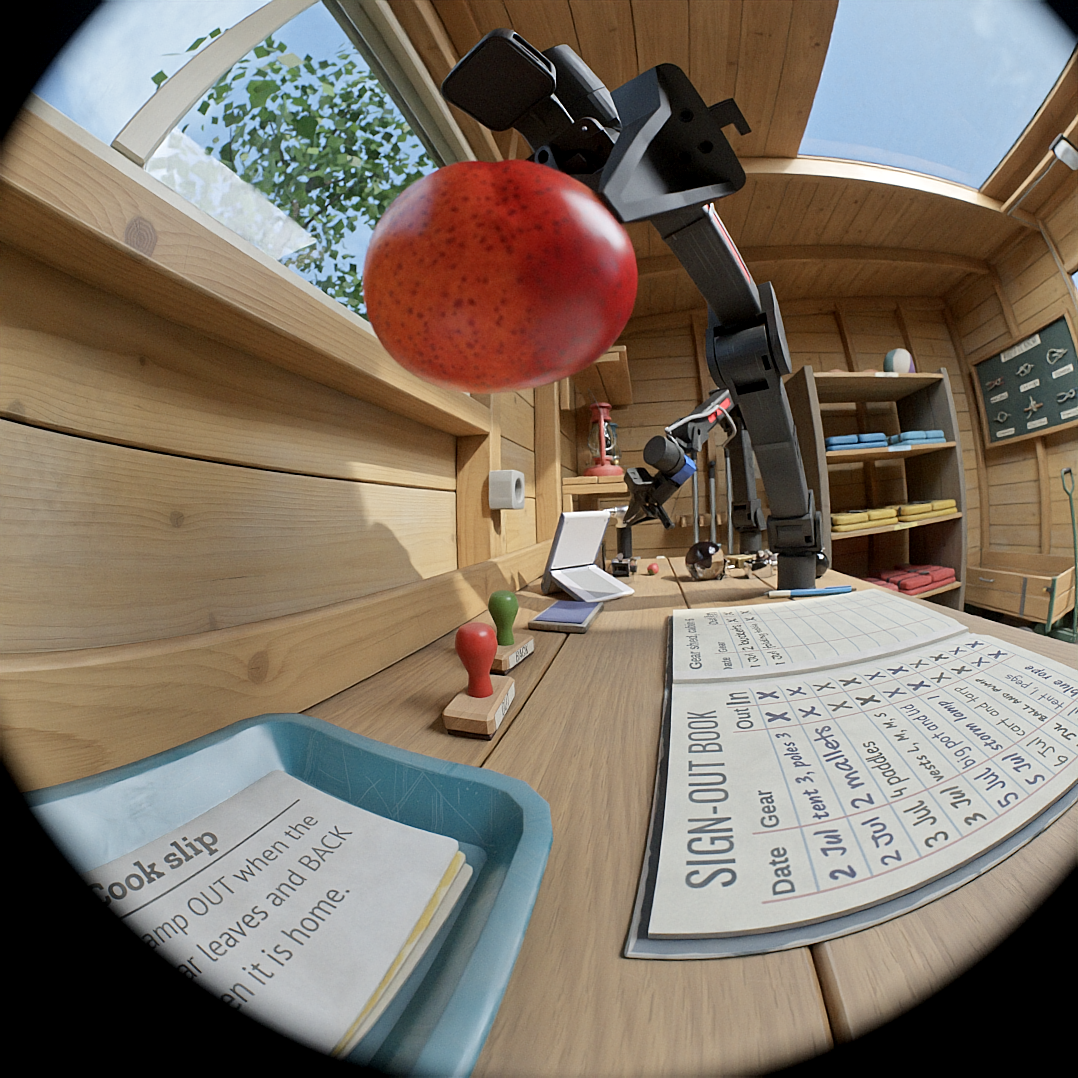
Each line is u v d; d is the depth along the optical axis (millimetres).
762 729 152
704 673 240
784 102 690
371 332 371
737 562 717
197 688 97
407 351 80
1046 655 80
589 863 83
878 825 56
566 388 1176
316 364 277
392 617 286
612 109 164
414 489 502
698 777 123
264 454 255
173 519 158
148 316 130
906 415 1618
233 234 175
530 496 1047
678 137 106
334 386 336
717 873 64
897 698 132
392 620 285
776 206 1198
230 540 210
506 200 67
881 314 1881
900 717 114
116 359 109
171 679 83
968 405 1636
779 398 356
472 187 65
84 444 86
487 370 84
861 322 1909
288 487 281
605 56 604
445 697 230
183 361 169
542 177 69
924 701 116
